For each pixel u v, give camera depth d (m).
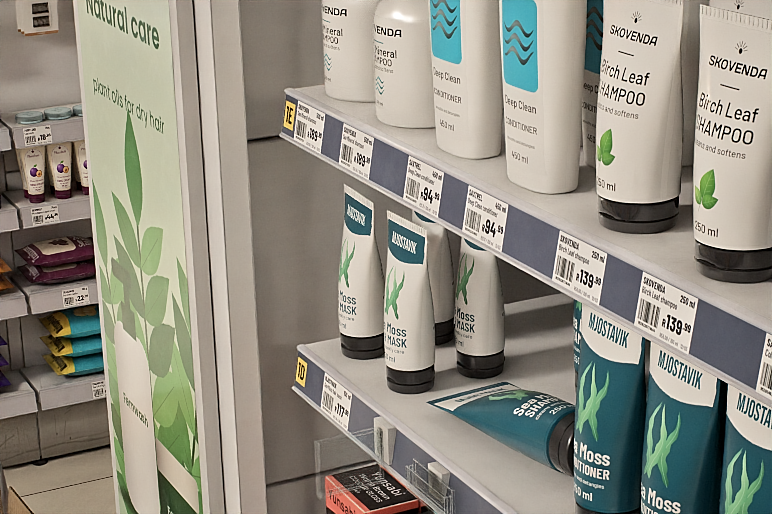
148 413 1.949
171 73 1.685
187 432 1.830
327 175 1.793
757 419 1.144
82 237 4.062
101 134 1.934
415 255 1.558
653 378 1.243
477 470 1.447
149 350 1.905
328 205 1.803
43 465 4.073
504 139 1.450
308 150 1.594
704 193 1.098
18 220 3.896
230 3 1.622
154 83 1.737
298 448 1.866
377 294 1.662
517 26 1.277
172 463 1.897
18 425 4.024
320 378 1.677
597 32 1.318
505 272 1.921
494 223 1.307
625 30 1.188
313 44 1.746
